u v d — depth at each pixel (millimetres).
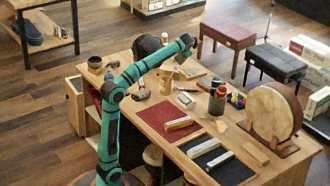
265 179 2518
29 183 3536
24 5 4479
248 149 2656
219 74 5017
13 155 3793
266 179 2518
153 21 6086
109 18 6107
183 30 5896
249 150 2649
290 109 2548
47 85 4692
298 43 4834
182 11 6400
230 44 4778
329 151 4004
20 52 5240
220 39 4871
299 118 2591
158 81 3314
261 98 2689
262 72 4874
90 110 3640
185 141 2722
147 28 5901
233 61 4823
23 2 4495
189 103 3022
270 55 4471
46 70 4936
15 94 4533
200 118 2953
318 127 4159
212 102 2934
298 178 2852
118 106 2509
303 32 5995
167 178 2931
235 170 2556
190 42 2605
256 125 2801
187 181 2782
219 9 6513
